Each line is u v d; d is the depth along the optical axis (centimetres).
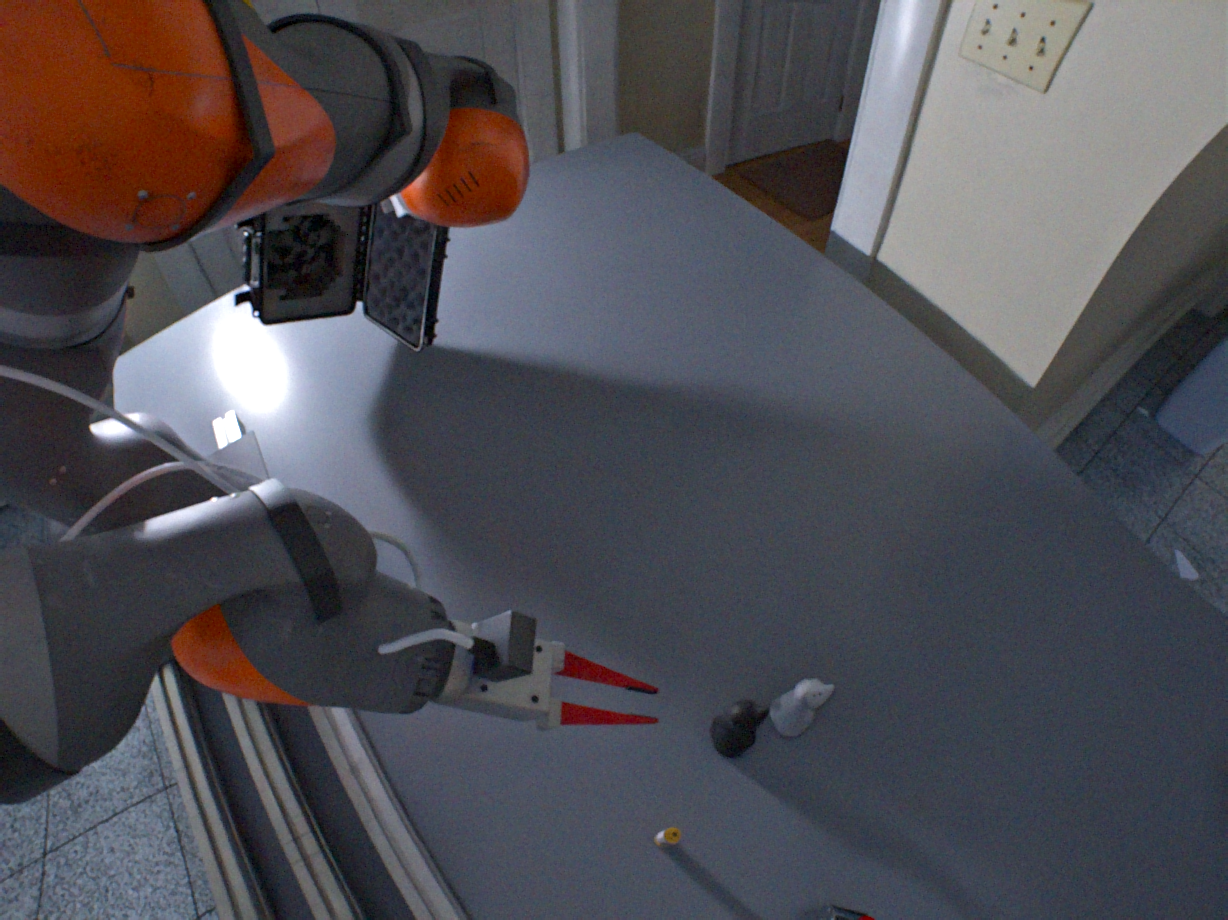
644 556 78.7
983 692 66.2
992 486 83.2
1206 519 156.6
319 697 39.7
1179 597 70.9
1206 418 163.5
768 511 82.0
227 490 41.3
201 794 56.7
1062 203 78.6
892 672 68.7
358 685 40.4
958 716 64.8
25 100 16.6
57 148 17.6
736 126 249.3
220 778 61.1
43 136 17.3
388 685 41.3
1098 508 80.2
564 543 79.9
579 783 63.1
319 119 27.8
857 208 117.1
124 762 123.1
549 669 50.2
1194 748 59.6
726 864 57.4
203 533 32.5
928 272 111.4
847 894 54.4
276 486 38.4
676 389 94.2
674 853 58.4
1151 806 56.3
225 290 178.8
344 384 96.5
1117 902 51.5
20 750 22.5
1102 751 60.1
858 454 86.9
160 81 18.1
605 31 170.7
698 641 72.2
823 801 60.7
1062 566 75.1
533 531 81.0
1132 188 68.4
